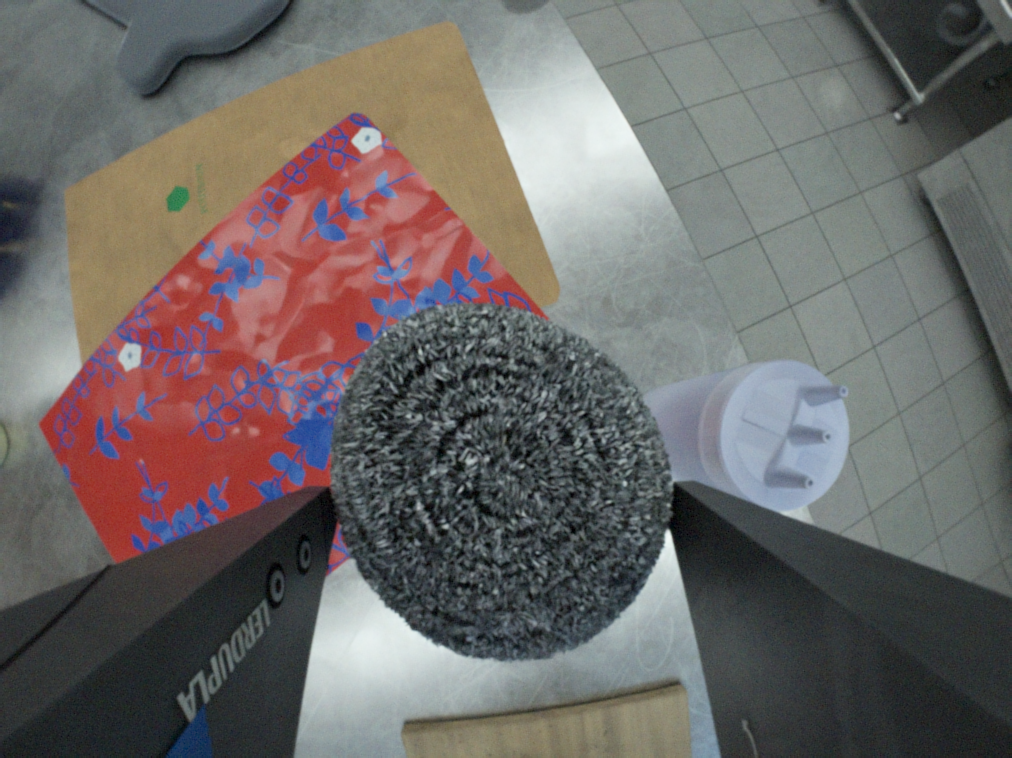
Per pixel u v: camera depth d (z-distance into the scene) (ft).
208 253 1.151
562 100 1.213
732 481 0.615
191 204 1.170
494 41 1.231
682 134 4.327
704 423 0.672
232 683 0.207
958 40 4.009
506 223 1.175
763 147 4.323
